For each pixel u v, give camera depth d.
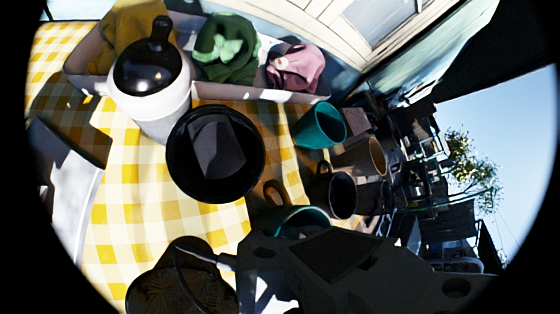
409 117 3.871
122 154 0.079
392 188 1.371
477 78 0.875
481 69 0.717
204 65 0.201
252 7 0.241
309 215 0.134
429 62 0.631
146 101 0.053
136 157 0.091
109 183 0.053
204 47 0.176
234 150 0.103
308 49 0.278
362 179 0.391
